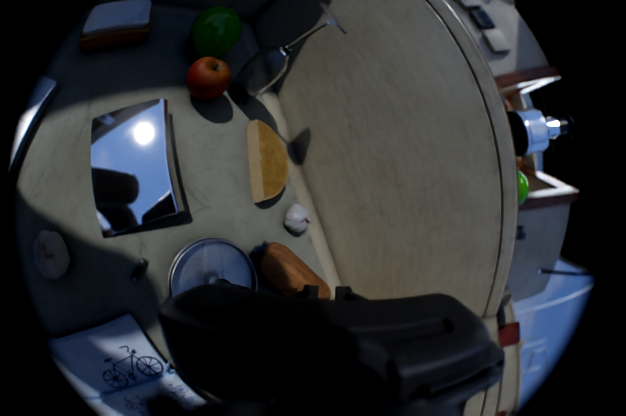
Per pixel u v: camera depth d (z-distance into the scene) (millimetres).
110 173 118
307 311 97
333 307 102
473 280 234
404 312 88
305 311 97
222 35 178
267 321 84
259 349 58
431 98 204
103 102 103
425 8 130
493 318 199
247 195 276
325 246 414
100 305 84
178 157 196
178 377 111
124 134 127
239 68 286
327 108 313
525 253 463
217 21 155
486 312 216
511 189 160
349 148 317
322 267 394
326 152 348
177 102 193
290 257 269
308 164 382
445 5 105
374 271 371
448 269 266
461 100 175
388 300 106
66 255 57
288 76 331
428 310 84
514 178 153
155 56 152
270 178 281
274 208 315
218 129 247
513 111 154
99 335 63
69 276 60
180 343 52
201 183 220
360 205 343
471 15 261
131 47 113
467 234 230
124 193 129
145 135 144
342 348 53
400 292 346
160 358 113
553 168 490
